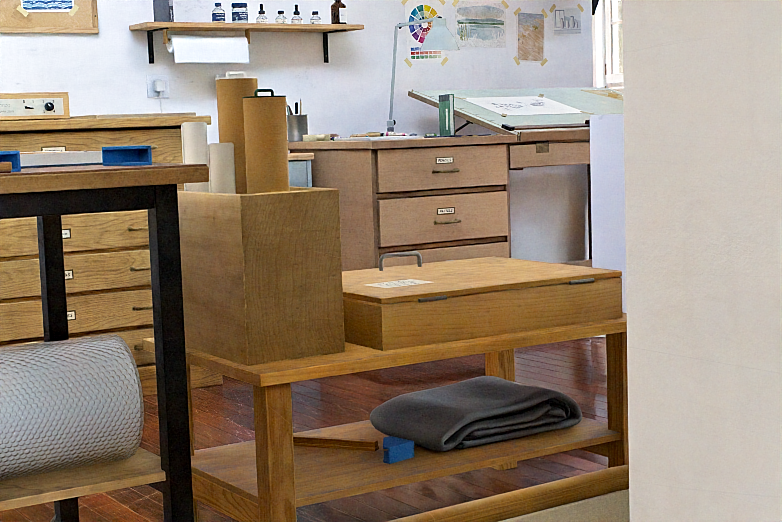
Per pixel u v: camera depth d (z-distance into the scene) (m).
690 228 0.558
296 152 4.891
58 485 2.171
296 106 5.001
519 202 5.838
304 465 2.565
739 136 0.531
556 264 2.875
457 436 2.641
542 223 5.917
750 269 0.532
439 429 2.632
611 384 2.755
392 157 4.496
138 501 2.951
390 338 2.436
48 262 2.677
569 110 5.309
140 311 4.108
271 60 5.130
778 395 0.526
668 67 0.561
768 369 0.529
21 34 4.599
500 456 2.582
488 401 2.772
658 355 0.580
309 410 3.837
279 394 2.289
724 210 0.541
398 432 2.714
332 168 4.682
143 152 2.240
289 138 5.028
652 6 0.565
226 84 2.551
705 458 0.562
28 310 3.917
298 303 2.372
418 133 5.524
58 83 4.682
